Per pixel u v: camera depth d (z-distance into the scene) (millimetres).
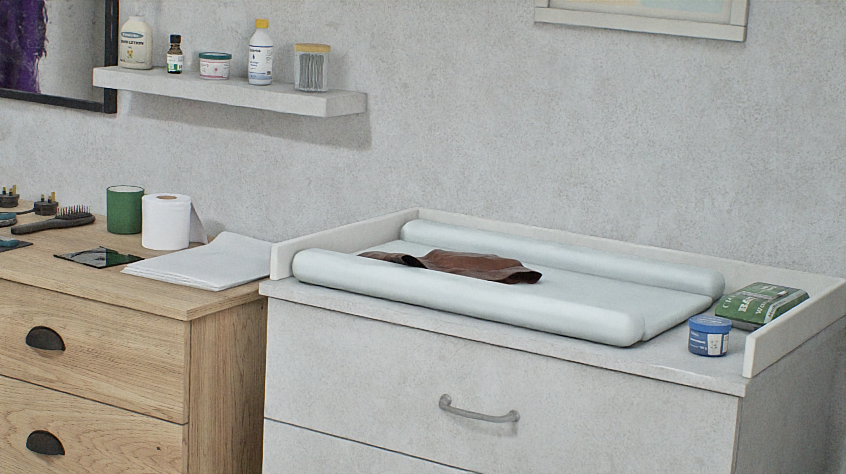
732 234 2868
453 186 3160
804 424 2673
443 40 3120
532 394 2521
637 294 2734
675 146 2900
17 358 3121
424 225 3052
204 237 3394
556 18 2961
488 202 3123
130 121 3576
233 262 3202
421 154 3187
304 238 2833
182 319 2864
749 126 2820
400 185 3225
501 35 3051
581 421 2482
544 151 3042
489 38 3066
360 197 3280
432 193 3188
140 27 3400
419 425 2643
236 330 3019
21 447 3155
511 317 2548
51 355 3070
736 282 2843
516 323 2551
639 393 2422
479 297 2574
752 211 2842
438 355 2602
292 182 3365
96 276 3063
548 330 2524
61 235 3403
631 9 2891
